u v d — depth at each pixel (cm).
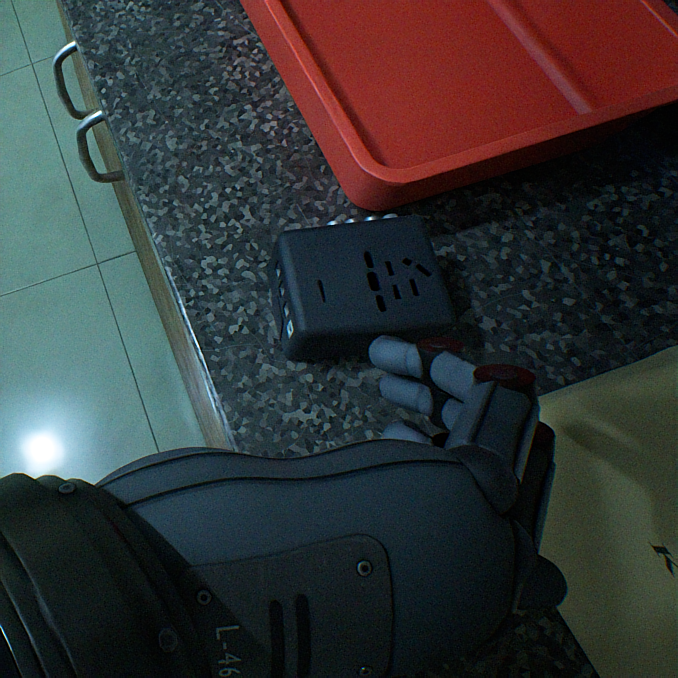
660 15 27.7
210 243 34.9
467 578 11.4
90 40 43.1
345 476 11.8
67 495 11.3
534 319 29.4
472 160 27.2
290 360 31.3
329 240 28.2
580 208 30.8
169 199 36.6
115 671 8.7
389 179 27.8
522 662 24.6
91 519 10.6
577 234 30.4
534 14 34.1
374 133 34.7
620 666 22.2
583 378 27.9
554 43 33.3
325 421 29.8
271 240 34.1
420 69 35.6
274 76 38.2
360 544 11.1
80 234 132.6
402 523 11.3
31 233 135.7
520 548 12.2
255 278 33.5
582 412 18.5
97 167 138.3
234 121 37.7
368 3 38.2
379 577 11.0
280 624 10.9
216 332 32.8
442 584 11.3
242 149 36.8
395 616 11.3
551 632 24.7
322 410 30.0
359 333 26.5
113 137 39.7
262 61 38.9
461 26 36.0
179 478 11.9
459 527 11.4
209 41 40.5
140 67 41.1
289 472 12.0
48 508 10.6
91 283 127.4
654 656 20.0
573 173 31.6
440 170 27.4
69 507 10.9
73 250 131.5
